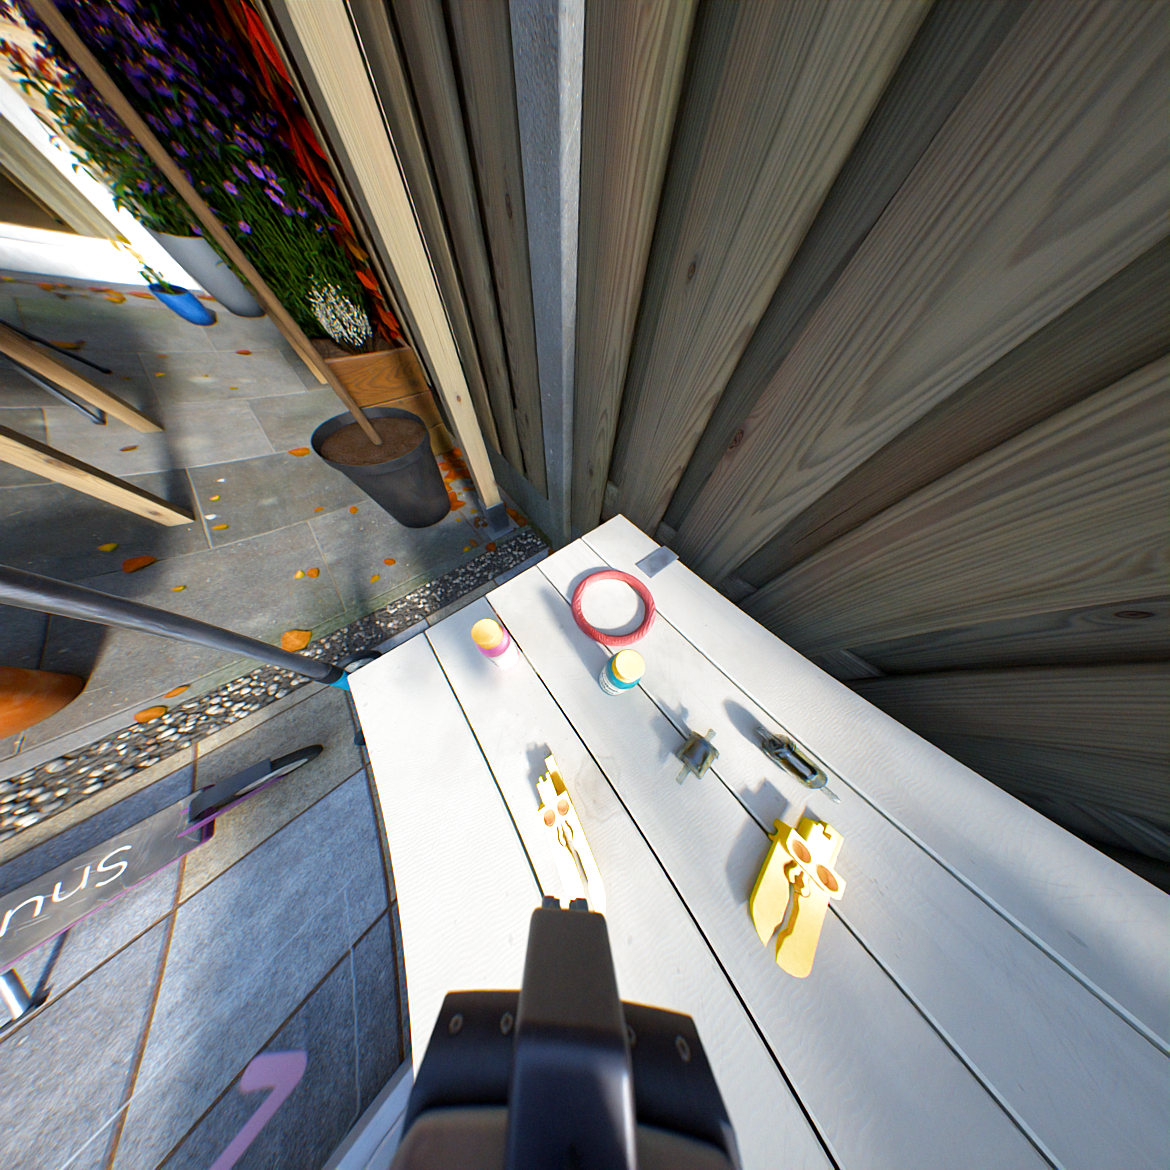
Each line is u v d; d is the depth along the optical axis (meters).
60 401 1.542
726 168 0.278
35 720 0.826
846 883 0.259
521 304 0.551
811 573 0.370
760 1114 0.216
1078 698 0.294
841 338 0.262
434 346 0.633
